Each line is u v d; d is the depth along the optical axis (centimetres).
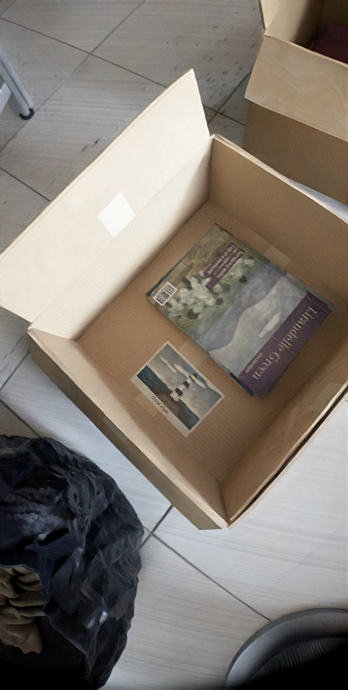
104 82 90.8
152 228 65.3
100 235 52.3
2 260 42.9
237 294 69.3
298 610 55.0
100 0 100.3
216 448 64.1
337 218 51.0
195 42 90.6
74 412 70.0
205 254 72.3
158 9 95.9
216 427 65.0
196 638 56.0
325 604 54.6
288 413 55.0
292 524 59.4
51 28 99.7
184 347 69.6
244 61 86.8
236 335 67.3
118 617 42.4
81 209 47.1
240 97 84.0
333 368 52.3
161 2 96.6
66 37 97.7
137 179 51.3
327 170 67.0
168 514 62.7
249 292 69.1
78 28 98.0
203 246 72.8
